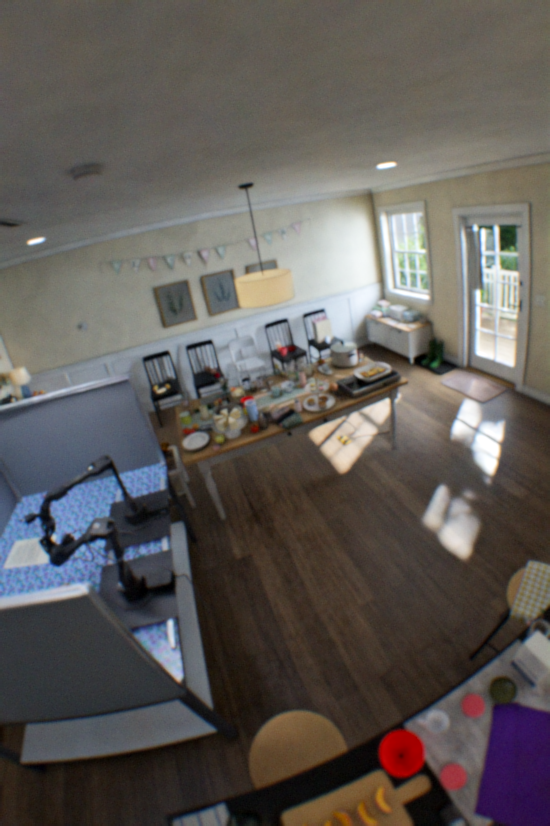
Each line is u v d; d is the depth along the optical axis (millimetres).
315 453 3212
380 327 5119
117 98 618
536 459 2382
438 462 2708
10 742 875
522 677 594
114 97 609
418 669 1224
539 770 350
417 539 2032
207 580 2008
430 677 1167
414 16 464
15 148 690
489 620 1354
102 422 1991
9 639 557
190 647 1377
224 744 1004
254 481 2970
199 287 4509
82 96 561
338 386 2881
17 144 672
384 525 2221
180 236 4278
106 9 337
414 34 530
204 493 2903
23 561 1381
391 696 1127
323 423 2656
